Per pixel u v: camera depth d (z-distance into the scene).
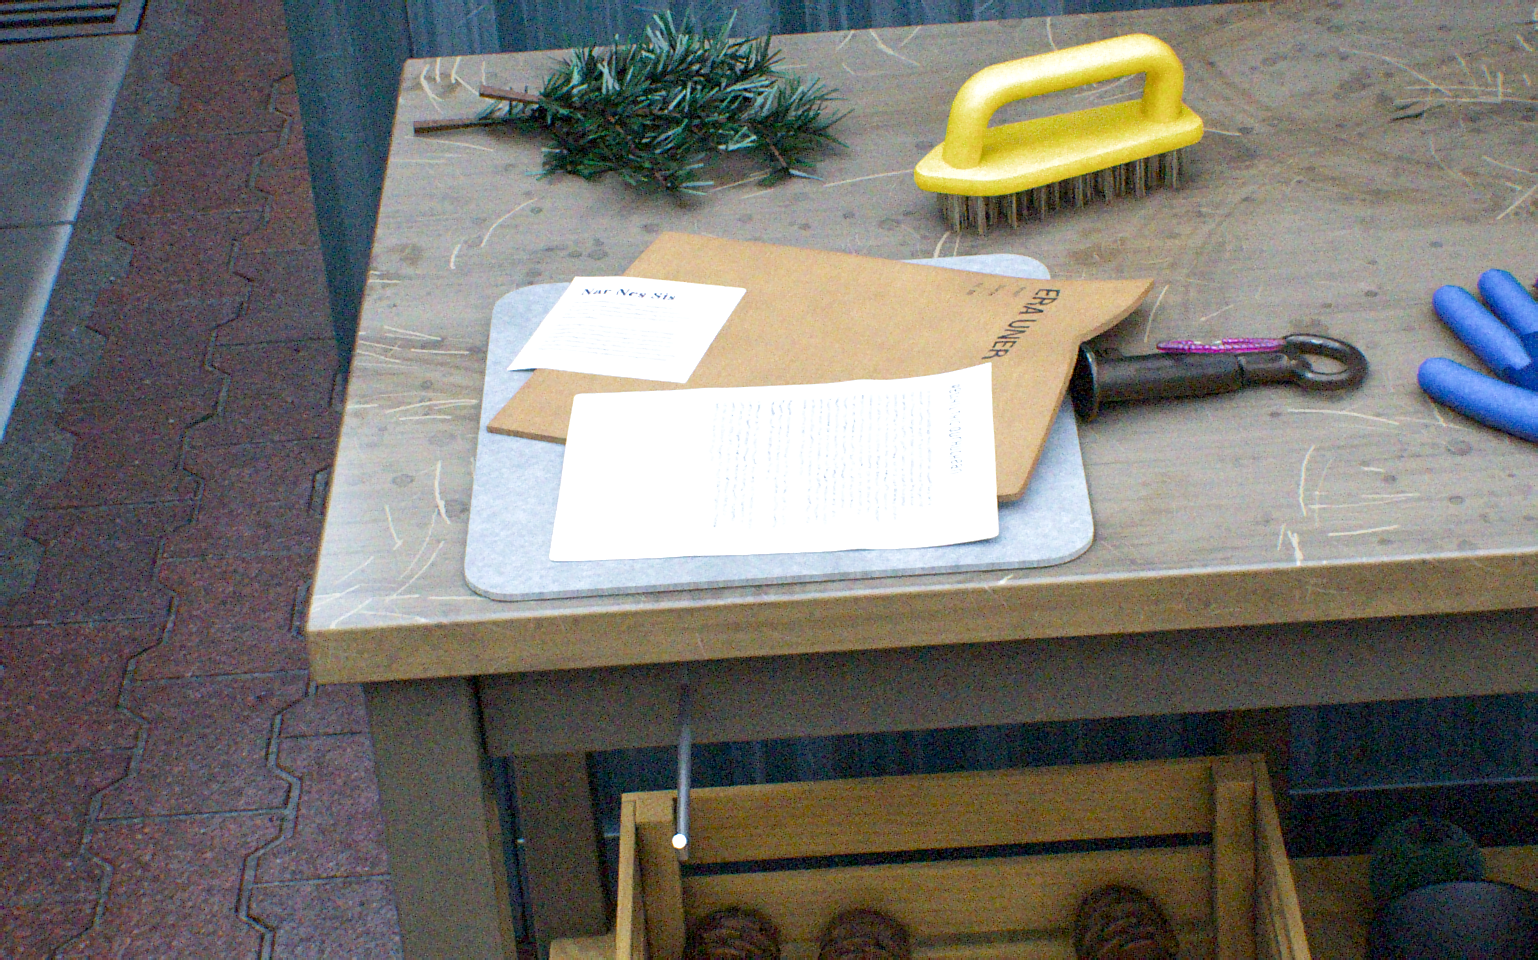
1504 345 1.723
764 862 2.714
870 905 2.232
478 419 1.761
